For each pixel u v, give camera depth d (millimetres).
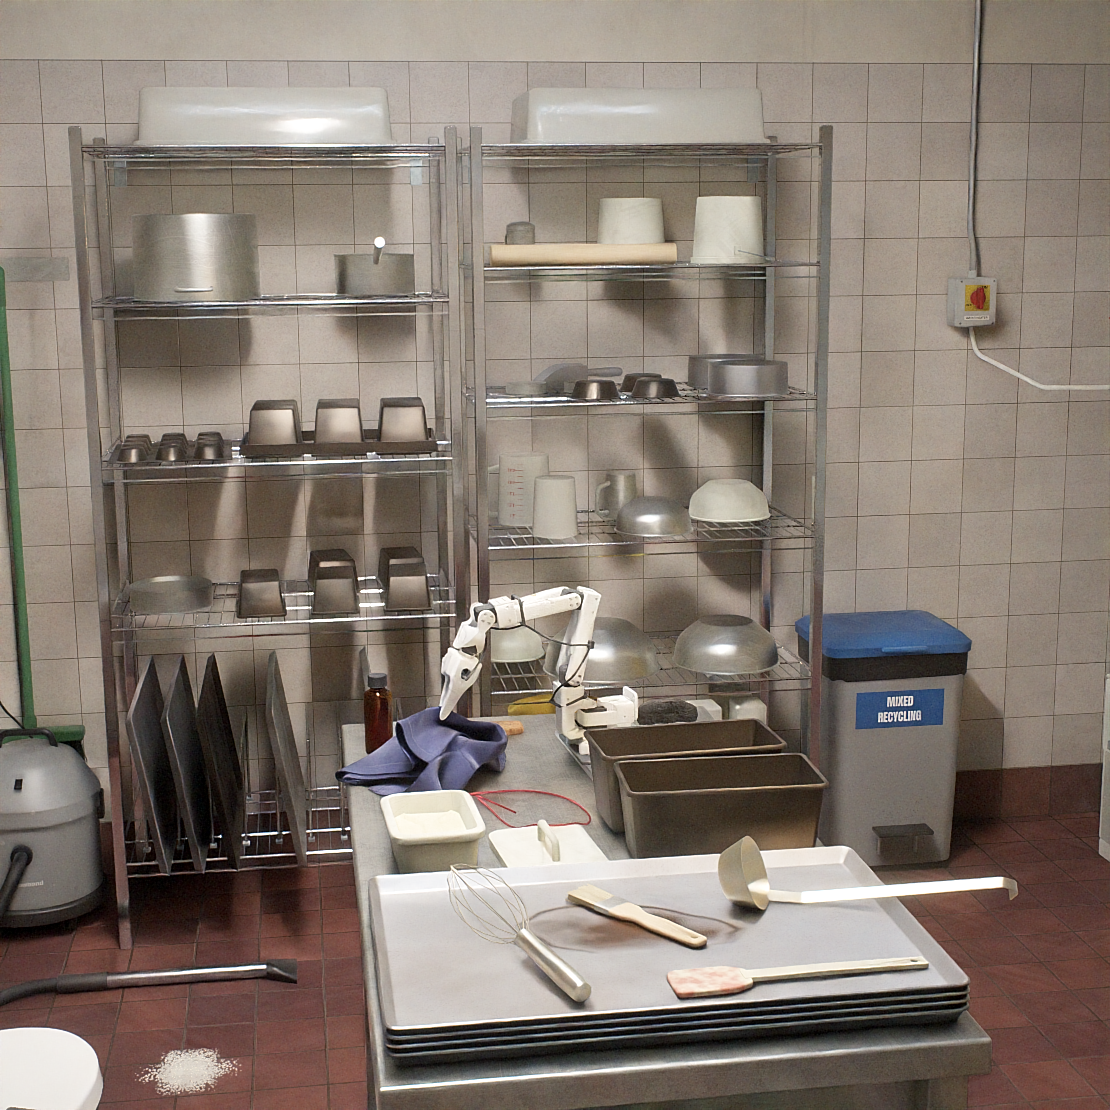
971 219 4576
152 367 4349
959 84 4524
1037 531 4800
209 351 4363
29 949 4113
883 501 4714
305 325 4387
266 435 4003
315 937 4165
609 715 2573
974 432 4716
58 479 4367
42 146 4209
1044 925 4191
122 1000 3834
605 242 4238
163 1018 3744
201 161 4272
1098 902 4330
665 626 4688
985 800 4934
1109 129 4609
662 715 2799
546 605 2506
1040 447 4753
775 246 4494
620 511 4236
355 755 2650
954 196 4580
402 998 1743
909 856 4543
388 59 4293
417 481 4508
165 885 4507
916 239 4587
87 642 4458
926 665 4422
